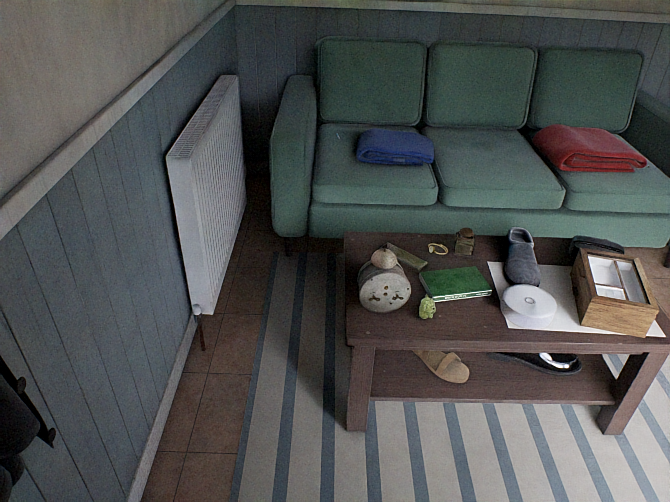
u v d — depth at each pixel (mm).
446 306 1380
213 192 1715
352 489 1373
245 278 2130
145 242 1342
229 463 1431
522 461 1458
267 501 1338
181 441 1483
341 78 2324
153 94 1366
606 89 2345
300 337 1847
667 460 1469
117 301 1170
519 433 1536
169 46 1503
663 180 2070
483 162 2122
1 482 467
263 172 2911
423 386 1501
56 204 893
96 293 1061
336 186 1978
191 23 1725
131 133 1224
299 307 1983
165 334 1531
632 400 1441
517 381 1527
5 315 757
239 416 1563
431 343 1278
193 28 1752
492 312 1365
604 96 2358
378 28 2464
